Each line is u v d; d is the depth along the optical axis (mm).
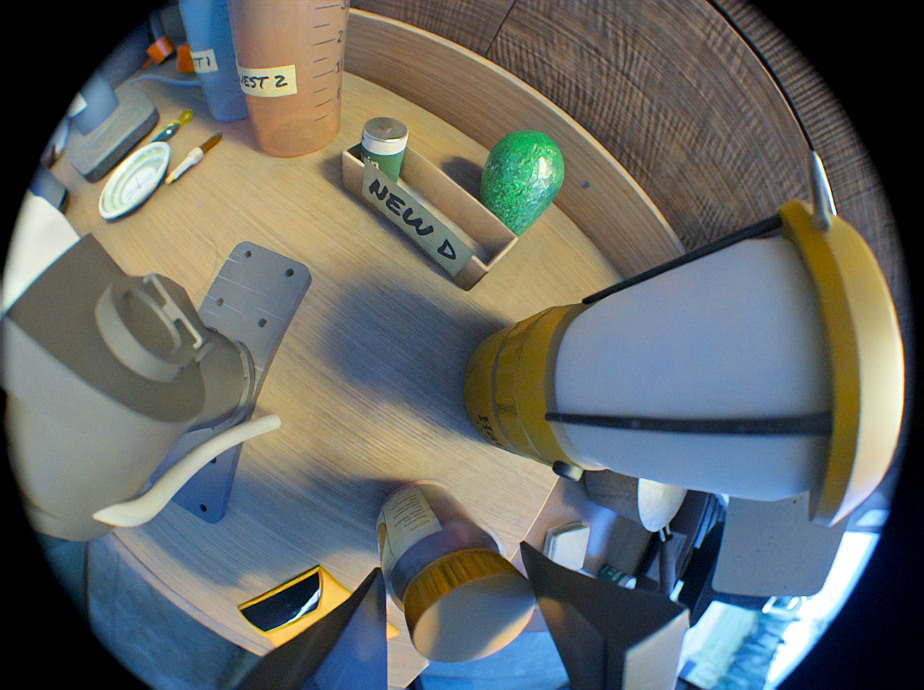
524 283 228
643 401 65
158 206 115
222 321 130
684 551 268
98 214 78
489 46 145
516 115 192
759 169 95
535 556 82
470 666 875
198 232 133
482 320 207
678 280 62
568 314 120
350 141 190
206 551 103
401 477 168
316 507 144
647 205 196
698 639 2373
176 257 125
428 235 174
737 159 106
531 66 150
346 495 153
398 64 178
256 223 153
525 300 226
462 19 123
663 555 226
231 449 122
